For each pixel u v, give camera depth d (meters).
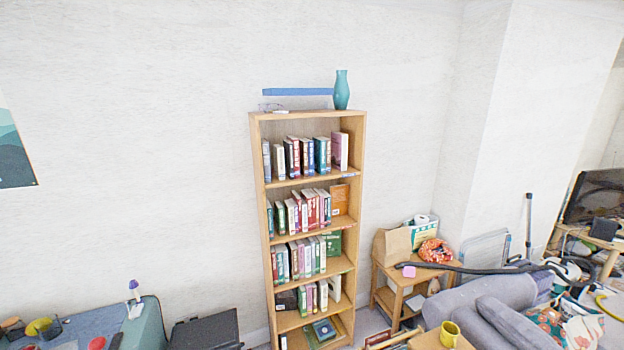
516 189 1.995
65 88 1.028
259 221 1.475
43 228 1.147
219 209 1.438
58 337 1.175
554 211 2.371
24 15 0.923
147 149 1.207
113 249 1.289
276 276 1.411
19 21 0.923
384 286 2.158
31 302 1.222
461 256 1.923
